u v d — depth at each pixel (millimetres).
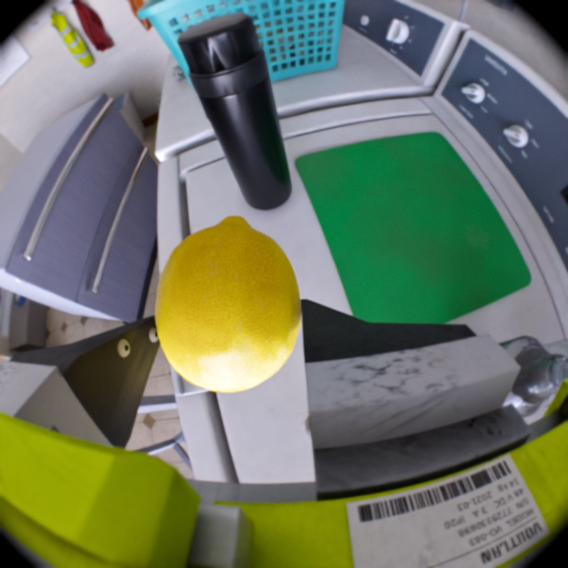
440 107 387
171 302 85
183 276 85
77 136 772
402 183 335
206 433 276
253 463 257
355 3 452
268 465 254
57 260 784
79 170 829
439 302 277
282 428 266
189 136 447
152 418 1178
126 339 82
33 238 615
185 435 278
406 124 377
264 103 204
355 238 319
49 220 726
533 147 242
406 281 292
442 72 372
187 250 89
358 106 408
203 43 135
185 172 417
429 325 54
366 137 377
